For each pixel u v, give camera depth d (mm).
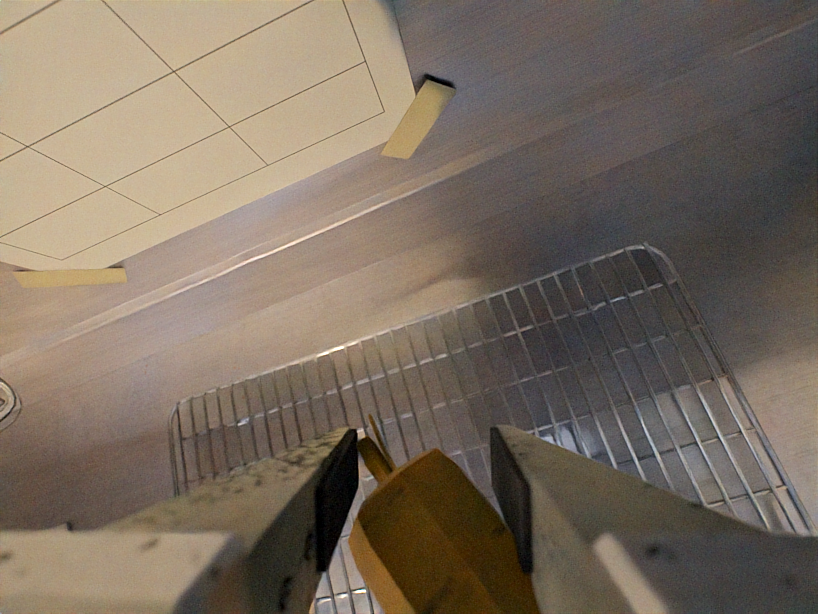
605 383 243
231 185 170
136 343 289
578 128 209
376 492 77
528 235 276
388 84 147
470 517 72
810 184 243
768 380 225
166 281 233
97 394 327
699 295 243
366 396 275
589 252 264
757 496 214
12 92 107
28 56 100
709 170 259
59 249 173
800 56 214
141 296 240
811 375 221
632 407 237
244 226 206
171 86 120
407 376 272
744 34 192
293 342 298
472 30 139
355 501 261
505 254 277
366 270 298
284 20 113
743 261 242
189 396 289
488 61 154
